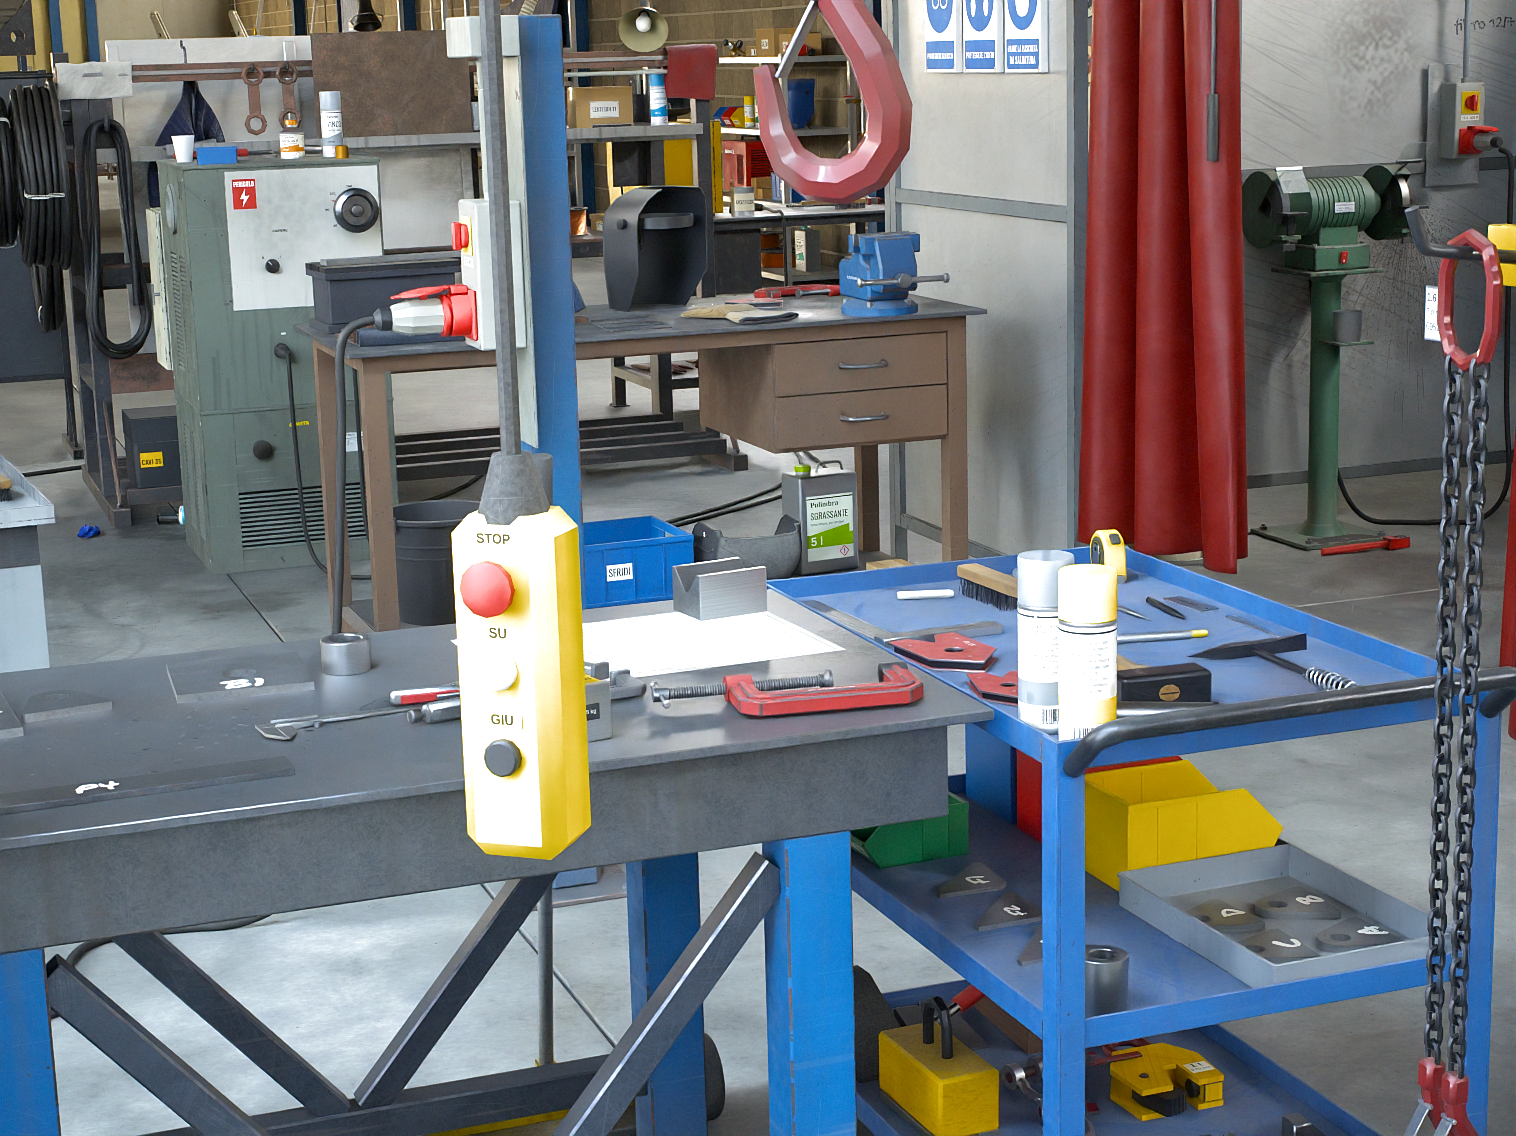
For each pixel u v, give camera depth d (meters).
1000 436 6.664
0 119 8.160
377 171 7.543
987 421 6.731
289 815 2.534
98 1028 2.525
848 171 1.520
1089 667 2.687
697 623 3.206
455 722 2.767
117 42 8.755
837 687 2.767
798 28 1.516
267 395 7.550
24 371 9.990
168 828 2.452
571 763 1.505
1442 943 2.558
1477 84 7.692
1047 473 6.422
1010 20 6.317
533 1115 3.307
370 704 2.854
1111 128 5.897
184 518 8.414
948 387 6.140
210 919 2.525
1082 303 6.161
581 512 4.503
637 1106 3.414
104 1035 2.528
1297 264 7.492
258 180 7.419
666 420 9.962
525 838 1.501
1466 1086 2.552
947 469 6.194
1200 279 5.664
